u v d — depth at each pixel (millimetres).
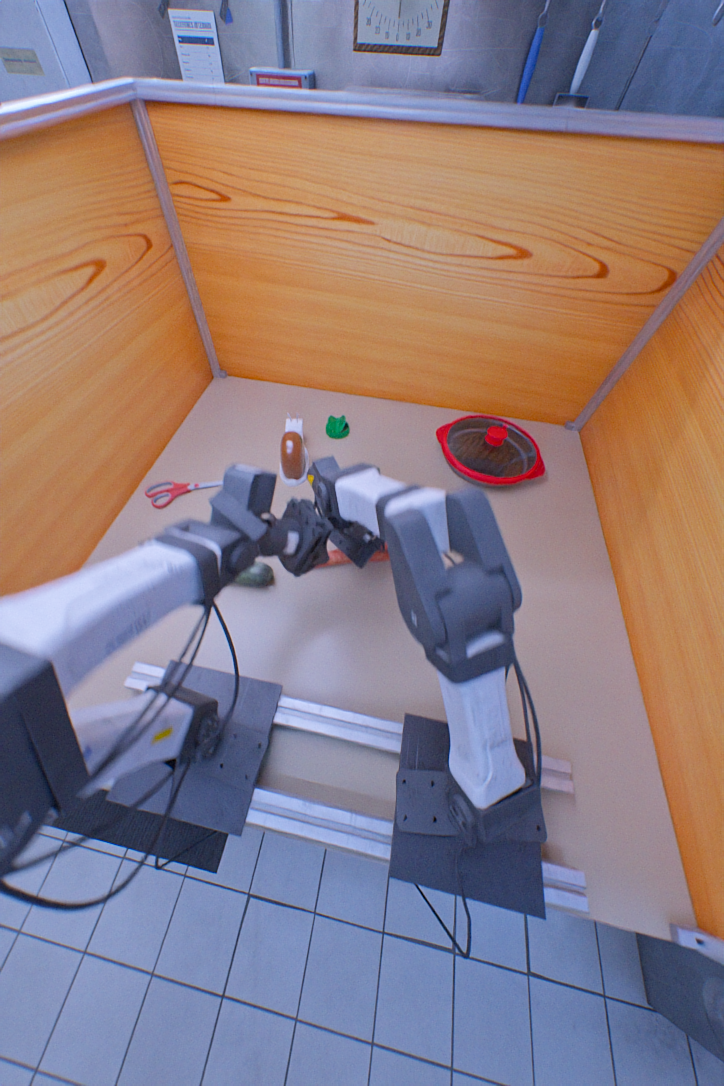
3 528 554
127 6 1091
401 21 1005
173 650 635
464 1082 936
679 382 662
